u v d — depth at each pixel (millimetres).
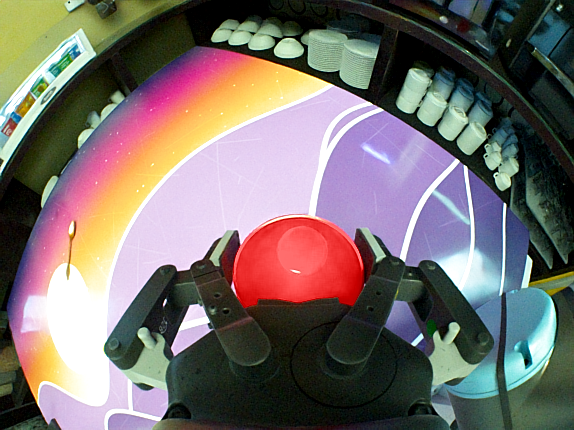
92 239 259
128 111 368
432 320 72
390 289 72
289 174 293
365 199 279
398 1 323
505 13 147
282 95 353
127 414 154
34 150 422
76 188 298
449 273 239
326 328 64
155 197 284
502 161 582
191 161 304
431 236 259
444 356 51
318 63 698
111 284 234
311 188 285
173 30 725
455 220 266
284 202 278
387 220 268
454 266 242
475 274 236
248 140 315
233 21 840
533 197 437
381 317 60
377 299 68
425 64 554
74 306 213
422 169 297
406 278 91
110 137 341
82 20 285
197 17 742
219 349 56
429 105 573
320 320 68
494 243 251
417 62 553
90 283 232
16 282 203
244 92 360
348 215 271
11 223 282
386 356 51
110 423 136
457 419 66
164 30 684
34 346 155
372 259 105
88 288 228
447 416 113
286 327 65
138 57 686
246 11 928
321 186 286
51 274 228
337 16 856
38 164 475
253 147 310
